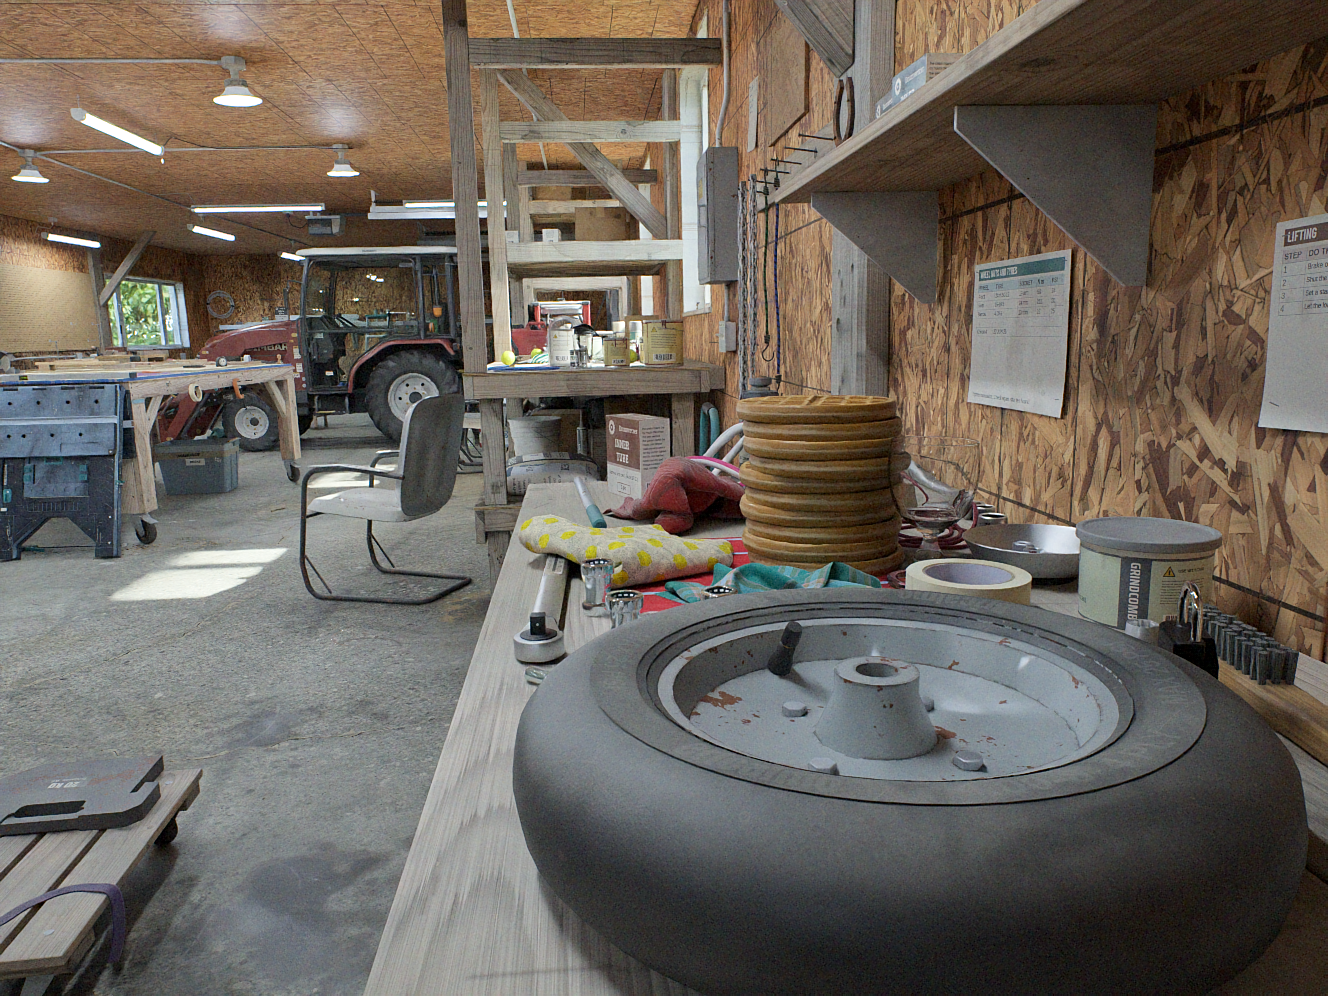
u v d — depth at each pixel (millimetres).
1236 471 863
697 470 1266
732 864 346
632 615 785
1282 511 808
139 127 6317
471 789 567
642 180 6530
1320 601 770
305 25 4349
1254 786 380
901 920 323
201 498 7102
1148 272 983
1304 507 783
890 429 1000
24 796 2053
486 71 4905
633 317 5642
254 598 4306
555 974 401
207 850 2180
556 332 4215
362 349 16228
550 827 408
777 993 339
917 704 490
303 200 9805
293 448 7721
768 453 1004
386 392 9932
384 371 9871
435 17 4284
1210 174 882
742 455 1589
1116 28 704
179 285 14926
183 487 7307
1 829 1948
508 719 668
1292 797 390
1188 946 333
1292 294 780
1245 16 683
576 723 444
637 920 366
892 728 480
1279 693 620
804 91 2336
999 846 335
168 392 5751
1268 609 829
